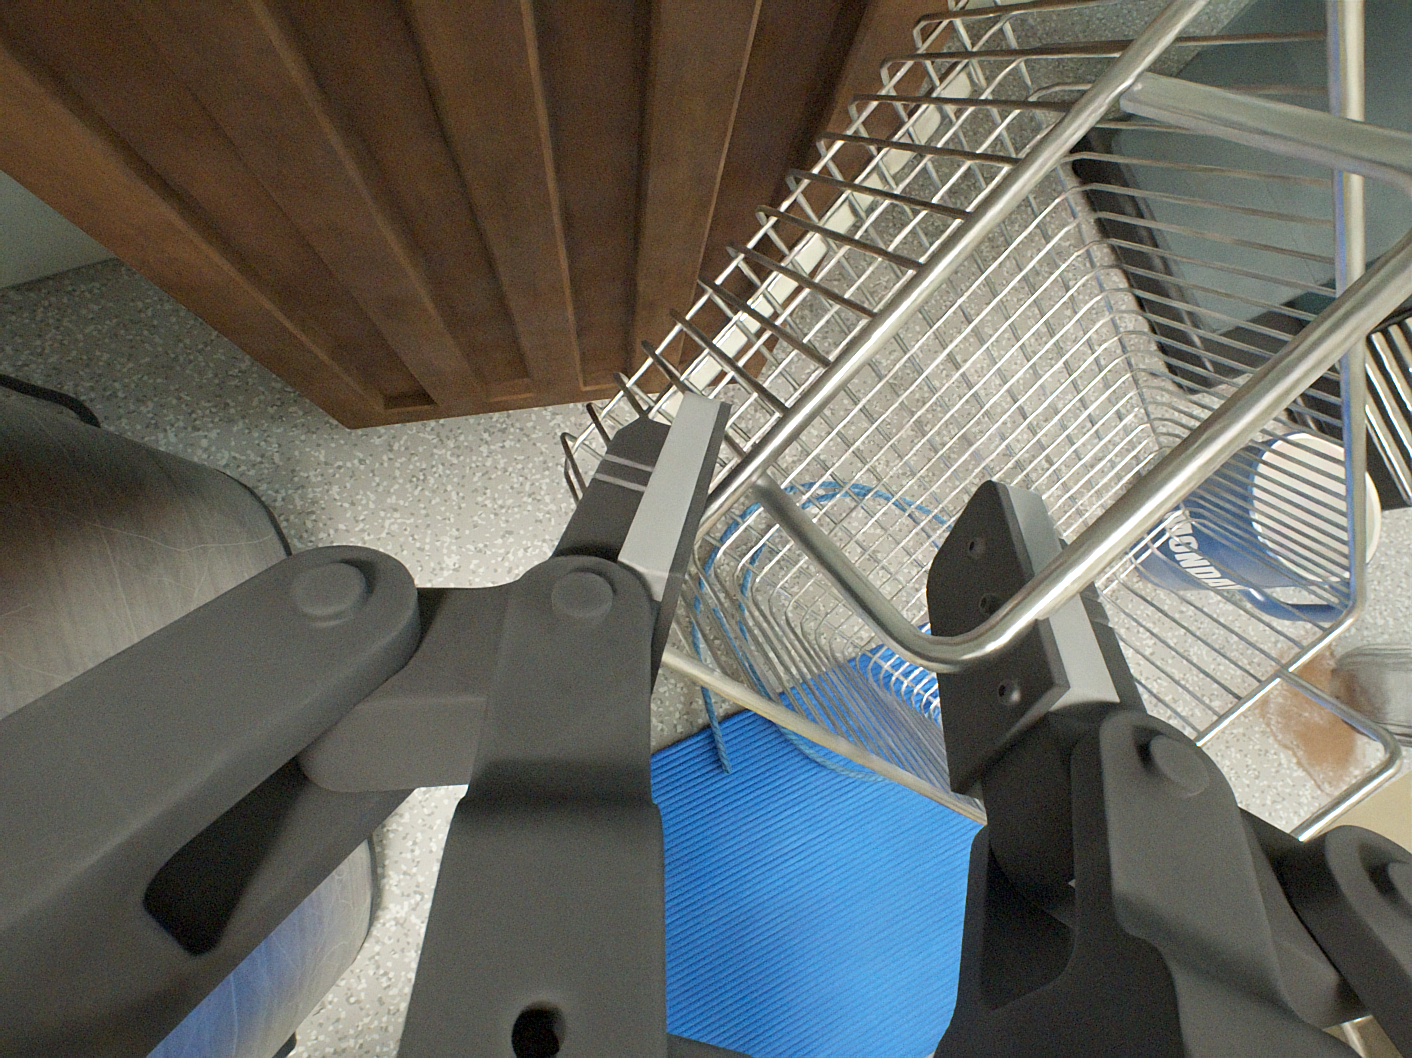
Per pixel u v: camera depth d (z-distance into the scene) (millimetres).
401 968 332
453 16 141
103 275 358
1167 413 447
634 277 267
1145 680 416
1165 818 53
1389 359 431
